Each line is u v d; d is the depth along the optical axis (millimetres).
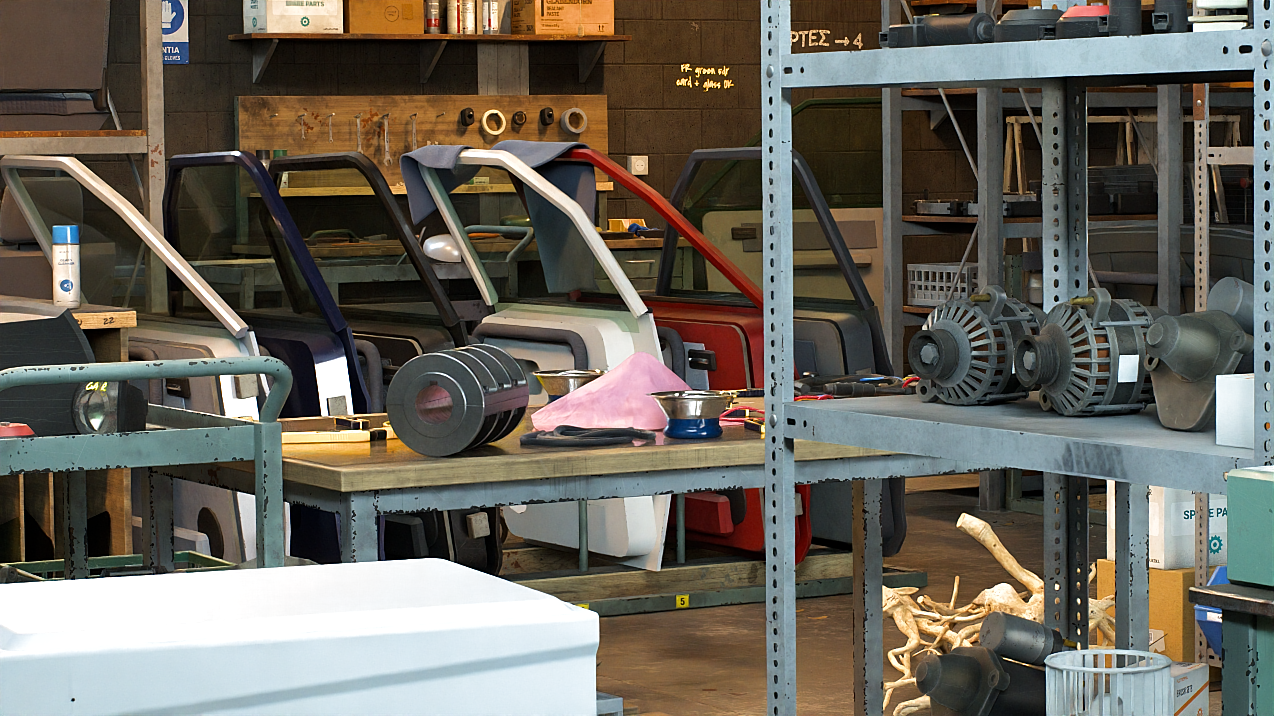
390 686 2365
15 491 7904
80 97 9659
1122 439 3354
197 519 8291
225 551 8165
